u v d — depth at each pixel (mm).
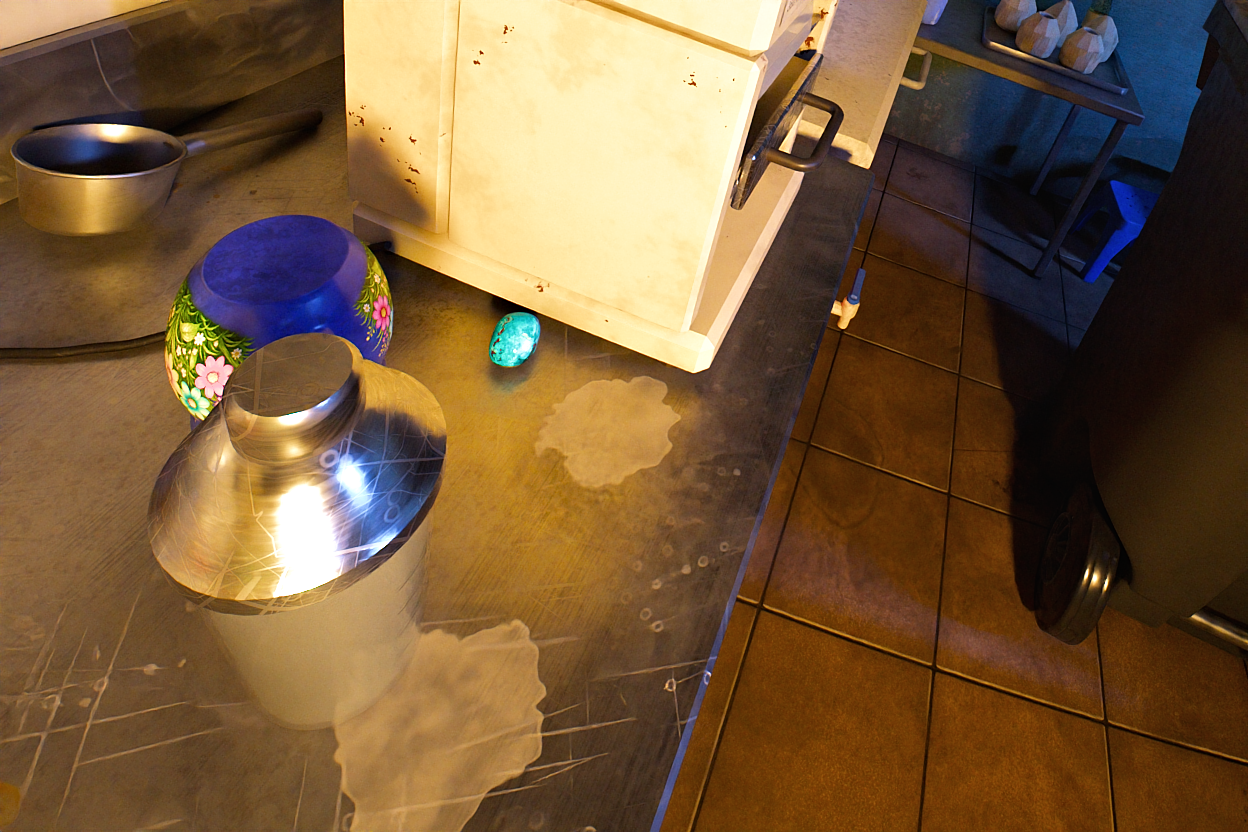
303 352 209
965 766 909
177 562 184
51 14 403
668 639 325
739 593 1030
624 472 393
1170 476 949
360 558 204
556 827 252
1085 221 2251
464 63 382
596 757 276
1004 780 906
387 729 261
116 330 360
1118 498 1025
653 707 299
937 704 971
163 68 475
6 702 221
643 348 446
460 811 246
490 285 448
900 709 952
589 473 386
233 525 186
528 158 400
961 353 1633
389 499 215
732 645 964
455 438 378
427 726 266
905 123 2430
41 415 310
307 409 194
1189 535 950
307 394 198
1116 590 1075
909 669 1004
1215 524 926
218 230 439
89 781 213
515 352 418
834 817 819
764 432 445
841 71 1003
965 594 1131
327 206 488
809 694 936
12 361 325
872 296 1713
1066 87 1724
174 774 224
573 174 399
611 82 370
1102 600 1002
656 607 336
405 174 422
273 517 190
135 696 239
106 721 229
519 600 319
